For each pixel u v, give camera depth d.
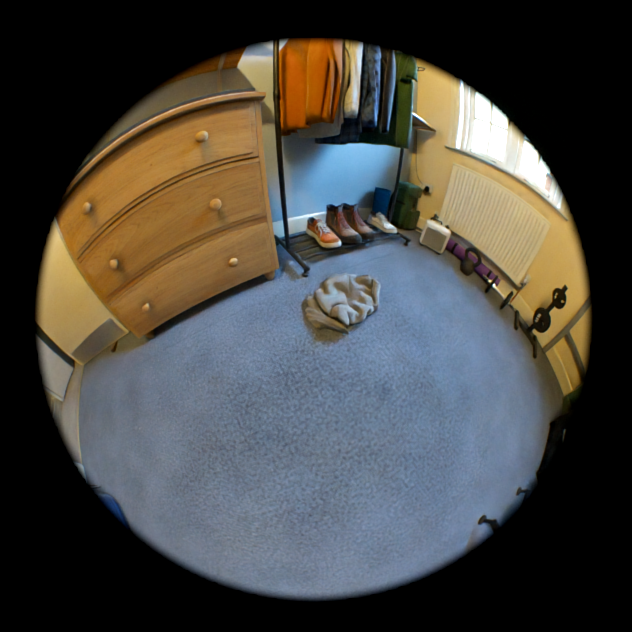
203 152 0.236
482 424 0.319
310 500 0.267
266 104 0.339
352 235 0.837
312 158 0.728
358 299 0.636
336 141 0.485
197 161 0.247
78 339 0.284
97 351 0.439
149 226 0.286
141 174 0.159
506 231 0.516
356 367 0.513
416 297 0.705
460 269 0.893
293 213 0.986
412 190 0.917
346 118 0.342
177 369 0.488
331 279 0.651
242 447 0.356
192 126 0.149
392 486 0.273
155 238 0.325
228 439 0.366
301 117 0.359
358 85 0.151
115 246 0.229
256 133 0.269
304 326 0.611
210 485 0.260
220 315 0.647
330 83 0.145
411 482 0.268
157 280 0.416
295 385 0.481
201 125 0.162
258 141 0.293
